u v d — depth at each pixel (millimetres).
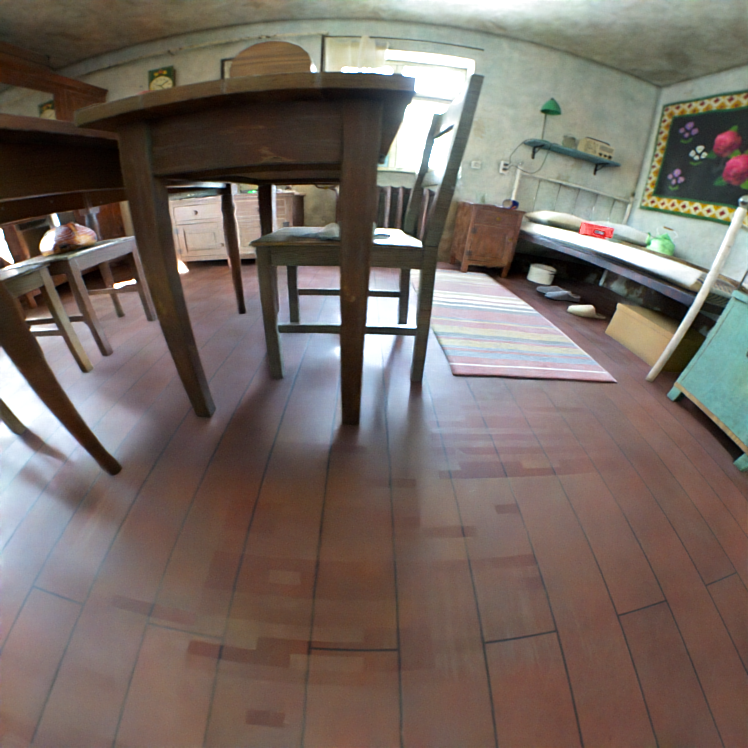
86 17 626
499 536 504
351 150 353
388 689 282
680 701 191
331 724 235
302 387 873
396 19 1097
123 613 329
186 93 244
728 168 1013
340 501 567
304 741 210
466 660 317
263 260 657
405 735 222
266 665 303
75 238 765
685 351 1026
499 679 286
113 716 189
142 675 253
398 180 2077
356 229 440
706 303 782
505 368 1010
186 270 2102
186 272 2044
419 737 219
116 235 2141
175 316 543
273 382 887
